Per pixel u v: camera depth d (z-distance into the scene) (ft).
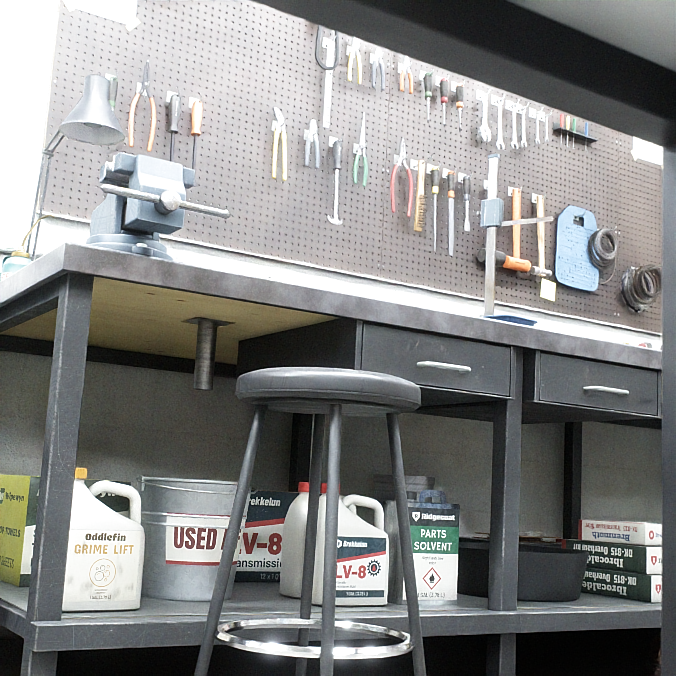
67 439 5.768
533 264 12.758
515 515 7.581
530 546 9.433
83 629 5.574
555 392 7.794
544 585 8.227
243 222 10.502
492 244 9.851
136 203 5.772
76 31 9.709
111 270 5.851
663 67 2.414
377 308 6.876
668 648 2.373
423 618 6.853
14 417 9.069
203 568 6.929
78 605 5.990
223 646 9.086
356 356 6.801
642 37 2.280
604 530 9.202
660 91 2.398
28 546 7.228
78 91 9.656
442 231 11.985
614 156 13.830
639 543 8.885
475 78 2.230
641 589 8.761
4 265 7.671
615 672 8.849
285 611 6.642
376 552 7.240
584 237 13.232
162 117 10.116
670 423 2.455
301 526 7.500
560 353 7.809
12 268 7.631
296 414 10.436
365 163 11.315
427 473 11.562
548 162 13.104
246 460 5.679
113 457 9.530
